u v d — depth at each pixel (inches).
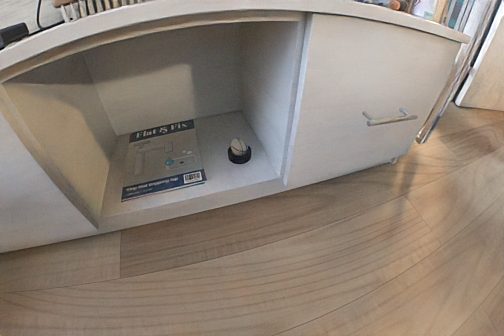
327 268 17.22
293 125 15.81
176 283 16.37
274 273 17.11
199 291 16.01
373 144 20.00
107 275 16.33
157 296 15.50
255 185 20.16
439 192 22.60
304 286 16.25
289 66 13.13
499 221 18.73
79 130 15.96
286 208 21.66
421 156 27.41
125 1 8.52
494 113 42.71
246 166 21.43
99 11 7.96
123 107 23.17
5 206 11.38
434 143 29.85
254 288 16.25
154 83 22.52
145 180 19.55
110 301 14.78
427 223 19.65
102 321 13.53
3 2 10.55
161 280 16.47
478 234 17.94
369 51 12.14
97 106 20.31
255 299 15.63
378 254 17.77
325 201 22.18
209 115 28.03
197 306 15.15
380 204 21.70
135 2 9.14
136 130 25.98
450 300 13.75
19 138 8.94
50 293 14.33
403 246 18.09
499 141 32.06
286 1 8.52
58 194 12.70
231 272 17.20
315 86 13.22
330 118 15.71
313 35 10.59
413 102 17.18
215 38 21.01
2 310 12.04
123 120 24.34
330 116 15.55
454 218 19.78
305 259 17.90
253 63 19.71
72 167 14.12
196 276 16.88
